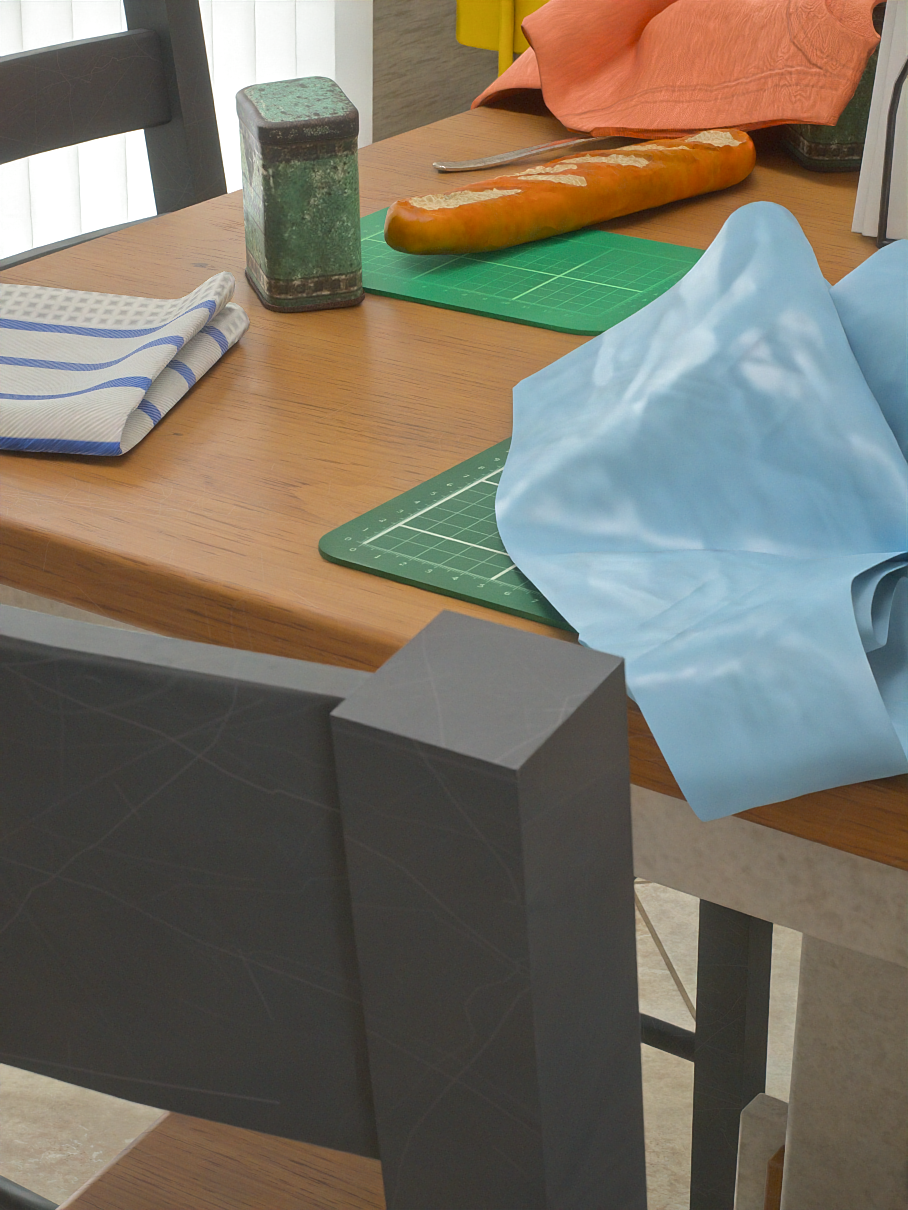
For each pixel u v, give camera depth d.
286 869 0.419
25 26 2.868
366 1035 0.423
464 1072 0.414
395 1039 0.419
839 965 1.256
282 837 0.416
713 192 1.280
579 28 1.354
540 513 0.881
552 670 0.396
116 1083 0.461
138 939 0.440
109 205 2.994
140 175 3.059
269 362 1.040
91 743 0.420
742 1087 1.640
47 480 0.921
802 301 0.884
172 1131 1.083
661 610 0.772
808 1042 1.282
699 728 0.718
